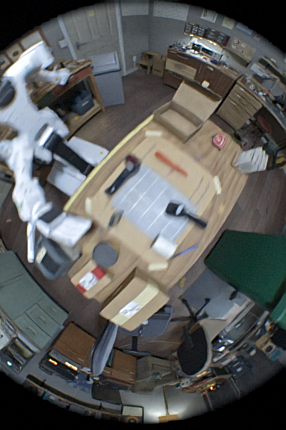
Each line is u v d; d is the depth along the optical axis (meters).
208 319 0.856
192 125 0.536
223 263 0.963
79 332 1.096
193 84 0.358
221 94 1.019
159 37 0.729
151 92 1.479
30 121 0.310
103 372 0.631
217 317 1.287
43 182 1.402
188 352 0.599
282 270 0.381
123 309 0.391
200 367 0.363
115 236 0.511
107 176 0.525
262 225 1.361
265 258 0.568
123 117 1.447
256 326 0.604
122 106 1.460
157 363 0.984
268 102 0.643
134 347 0.722
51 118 0.411
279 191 1.390
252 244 0.773
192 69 0.907
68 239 0.252
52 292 1.318
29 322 0.651
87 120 1.450
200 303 1.310
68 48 0.454
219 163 0.528
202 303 1.309
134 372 0.797
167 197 0.516
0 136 0.521
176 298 1.319
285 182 1.400
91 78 0.814
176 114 0.540
